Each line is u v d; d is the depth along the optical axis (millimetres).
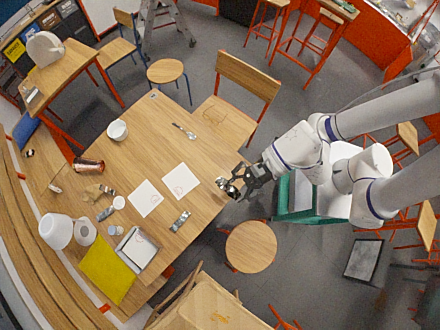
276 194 1513
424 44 1225
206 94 1739
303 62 1901
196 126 833
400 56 1434
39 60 920
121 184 773
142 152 806
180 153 803
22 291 480
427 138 829
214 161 794
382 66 1957
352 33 1960
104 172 786
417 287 1199
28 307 449
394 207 386
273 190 1520
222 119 1155
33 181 1081
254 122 1152
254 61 1868
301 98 1749
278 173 512
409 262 1300
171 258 706
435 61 1276
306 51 1968
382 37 1536
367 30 1673
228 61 881
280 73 1830
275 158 491
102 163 783
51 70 988
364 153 593
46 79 966
